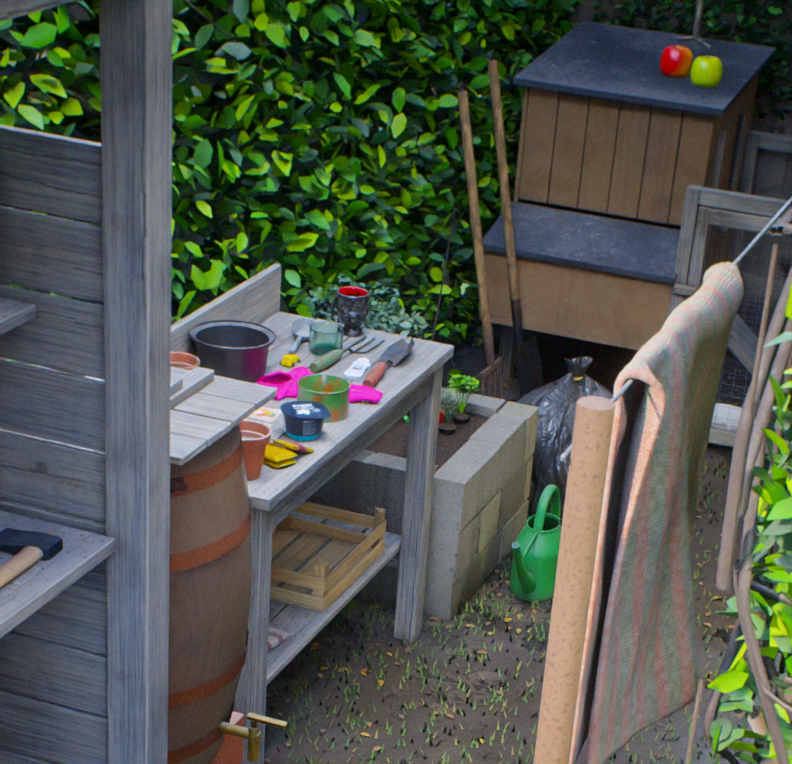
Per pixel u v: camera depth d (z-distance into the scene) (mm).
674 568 2544
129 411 3114
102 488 3239
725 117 6518
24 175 3033
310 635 4580
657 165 6485
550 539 5399
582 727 2469
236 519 3629
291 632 4583
